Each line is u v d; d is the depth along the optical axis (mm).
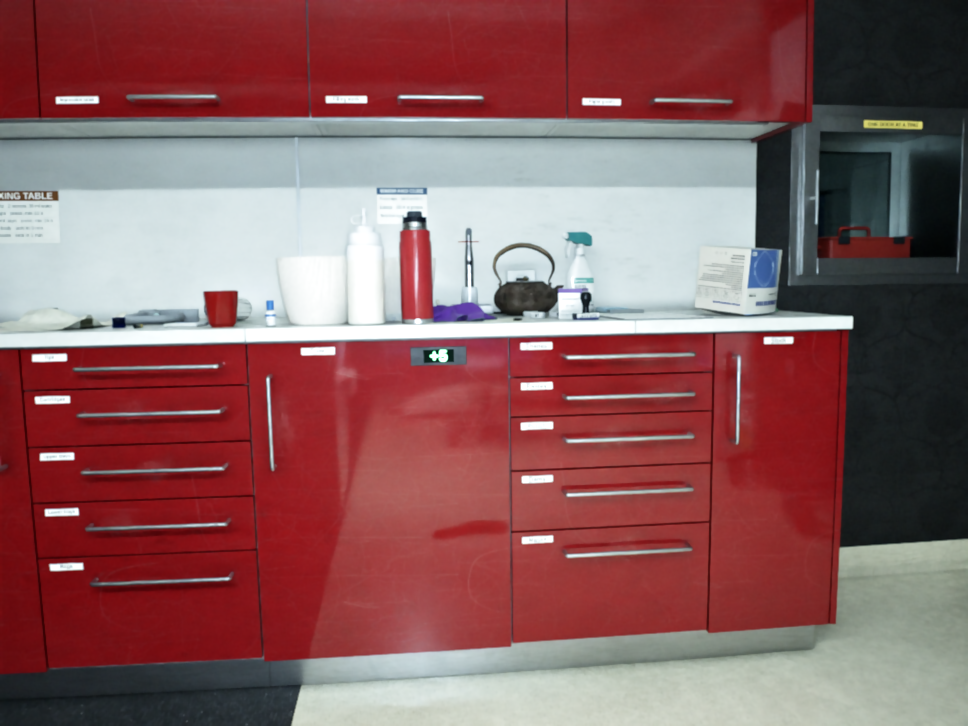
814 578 1959
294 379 1767
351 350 1774
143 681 1876
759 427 1899
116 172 2176
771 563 1942
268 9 1862
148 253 2209
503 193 2298
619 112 1979
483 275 2318
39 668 1776
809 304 2444
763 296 1972
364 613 1844
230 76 1870
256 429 1770
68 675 1855
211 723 1750
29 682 1846
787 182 2394
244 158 2209
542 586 1884
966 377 2530
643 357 1813
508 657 1969
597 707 1801
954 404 2536
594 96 1968
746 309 1940
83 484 1742
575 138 2303
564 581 1888
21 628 1761
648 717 1755
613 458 1868
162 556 1778
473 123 2006
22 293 2183
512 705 1816
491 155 2282
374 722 1752
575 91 1961
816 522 1943
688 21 1972
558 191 2314
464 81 1930
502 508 1852
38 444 1722
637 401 1859
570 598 1895
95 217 2183
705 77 1992
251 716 1779
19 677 1842
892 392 2507
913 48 2391
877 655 2014
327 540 1815
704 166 2353
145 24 1836
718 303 1988
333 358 1771
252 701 1844
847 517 2538
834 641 2099
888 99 2400
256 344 1750
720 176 2362
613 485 1875
